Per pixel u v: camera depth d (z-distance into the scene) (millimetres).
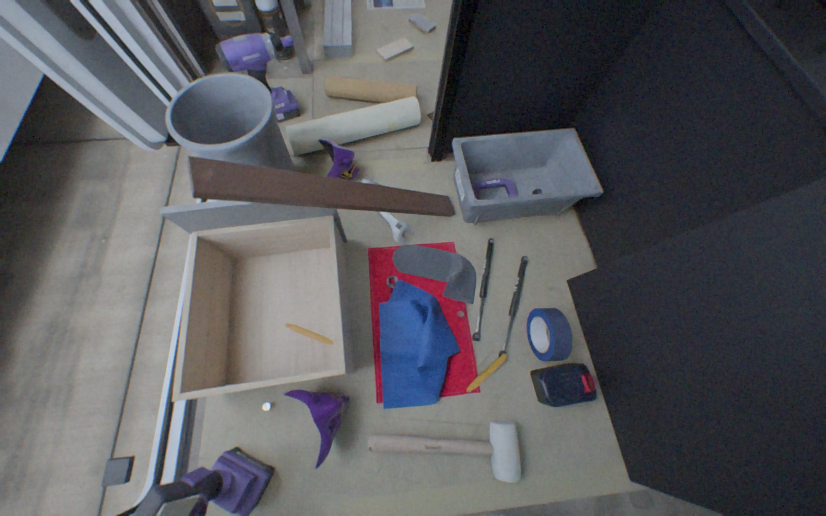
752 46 414
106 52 883
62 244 1394
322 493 563
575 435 611
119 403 1157
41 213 1451
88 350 1226
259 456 582
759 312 399
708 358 453
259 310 679
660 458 521
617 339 596
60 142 1622
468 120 762
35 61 747
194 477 399
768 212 390
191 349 528
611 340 609
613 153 669
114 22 723
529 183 836
